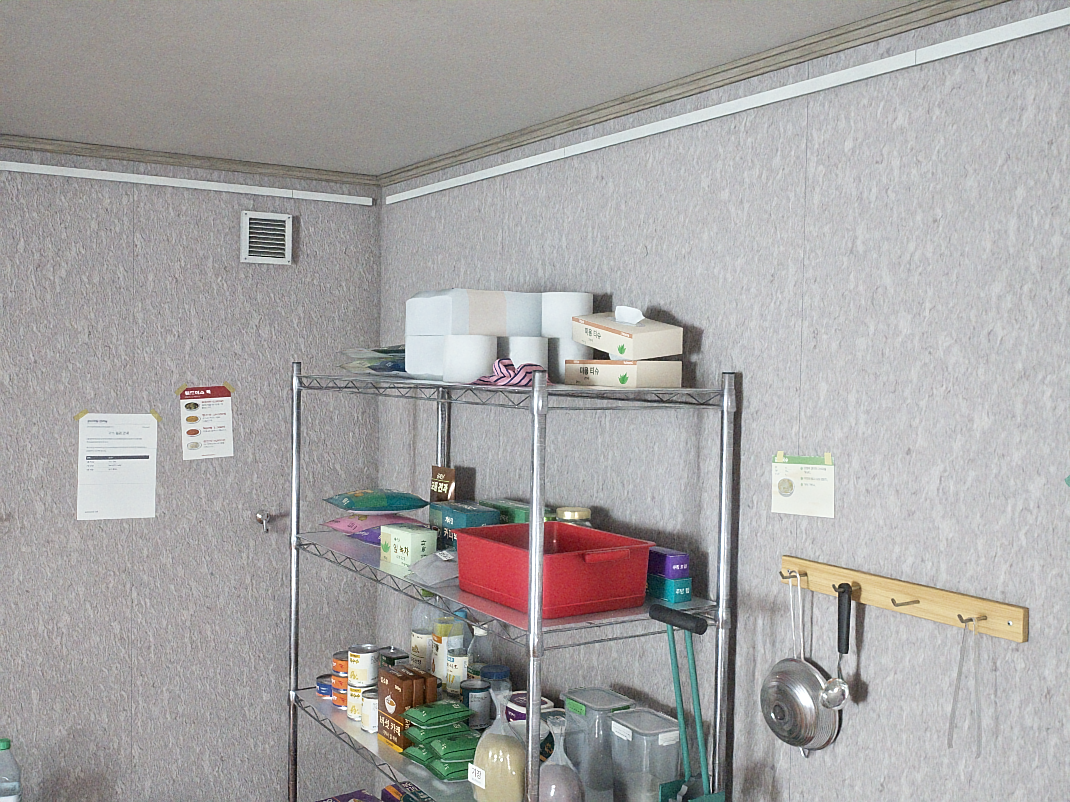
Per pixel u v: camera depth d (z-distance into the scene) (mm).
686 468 2235
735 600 2114
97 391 3064
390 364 2588
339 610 3473
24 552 2982
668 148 2280
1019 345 1601
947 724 1708
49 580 3018
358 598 3506
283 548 3368
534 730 1866
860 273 1851
